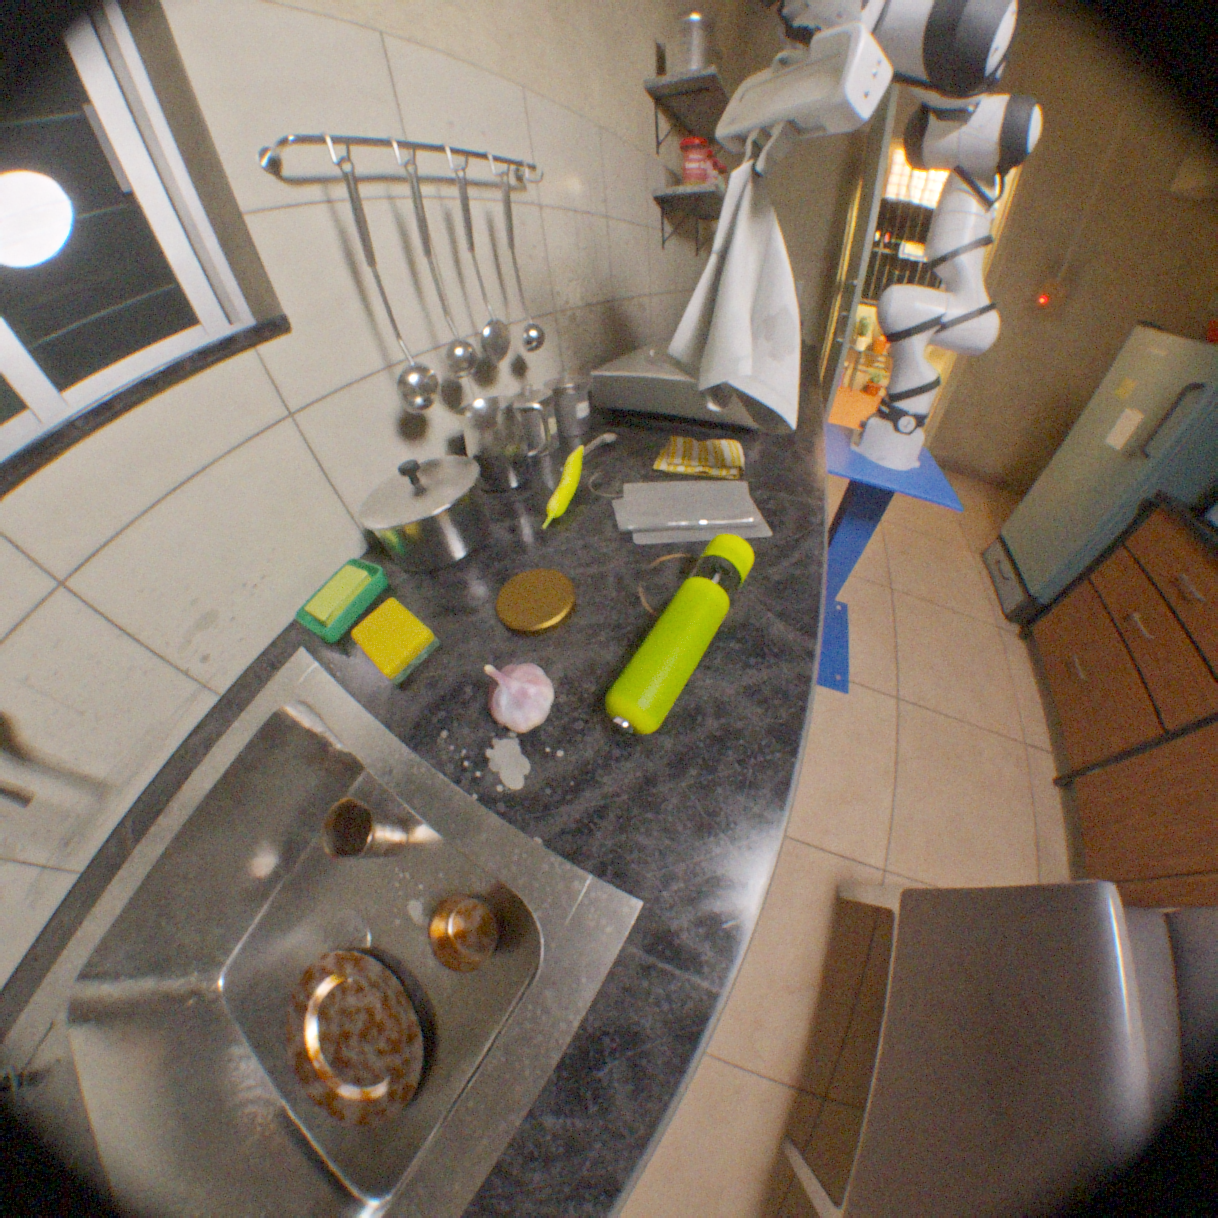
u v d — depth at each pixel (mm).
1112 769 475
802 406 704
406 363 413
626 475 522
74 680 165
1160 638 421
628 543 413
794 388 340
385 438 434
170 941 177
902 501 1770
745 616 326
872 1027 441
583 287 669
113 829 193
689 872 193
